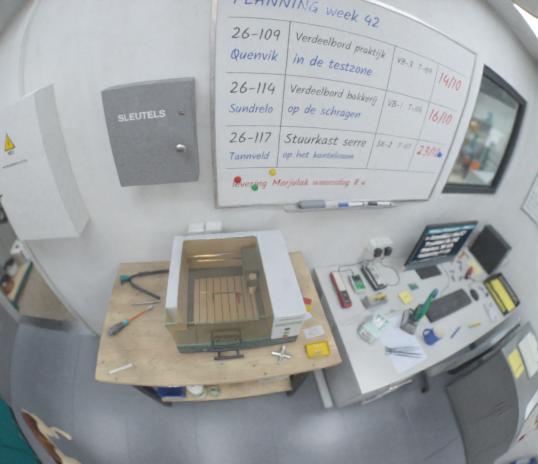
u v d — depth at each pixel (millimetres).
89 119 689
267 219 1147
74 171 792
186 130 729
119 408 1192
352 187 1102
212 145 852
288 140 901
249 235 1013
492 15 503
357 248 1421
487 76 829
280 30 637
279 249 977
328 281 1377
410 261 1339
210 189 988
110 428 1044
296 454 1117
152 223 1036
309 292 1120
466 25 612
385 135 951
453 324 1137
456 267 1510
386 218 1303
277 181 1011
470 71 768
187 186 957
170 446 1067
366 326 1078
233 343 824
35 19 291
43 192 675
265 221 1153
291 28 636
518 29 385
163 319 938
